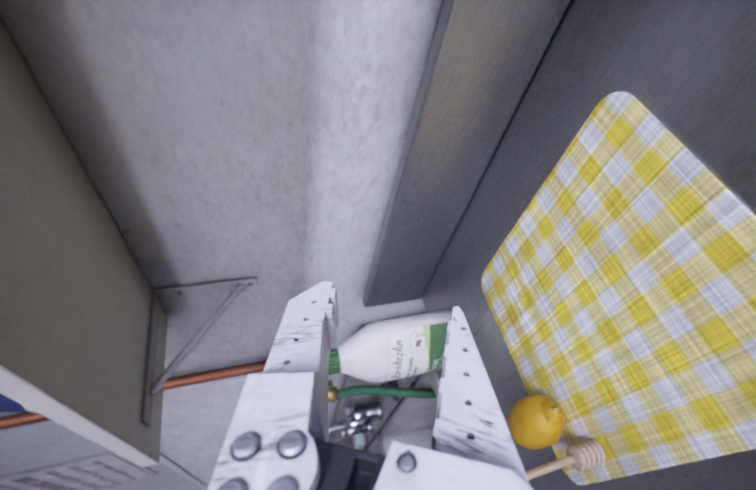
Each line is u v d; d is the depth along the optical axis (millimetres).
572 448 344
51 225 286
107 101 313
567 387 379
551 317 391
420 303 793
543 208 386
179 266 499
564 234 363
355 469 91
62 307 290
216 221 453
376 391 800
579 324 356
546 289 394
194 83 320
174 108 333
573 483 388
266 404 93
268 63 324
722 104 233
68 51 279
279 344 123
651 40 270
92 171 359
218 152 379
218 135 365
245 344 728
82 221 336
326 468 88
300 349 121
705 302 251
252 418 90
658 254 278
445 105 381
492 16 320
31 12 255
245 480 79
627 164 294
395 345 547
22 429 761
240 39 303
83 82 297
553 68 358
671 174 264
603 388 337
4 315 226
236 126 362
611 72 302
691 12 244
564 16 340
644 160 281
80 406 302
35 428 773
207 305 589
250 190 429
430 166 444
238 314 634
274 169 415
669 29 258
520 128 411
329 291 148
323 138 400
